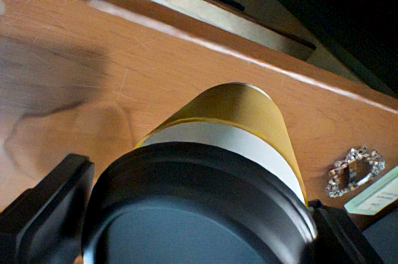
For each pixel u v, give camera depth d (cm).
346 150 36.4
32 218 6.2
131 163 7.9
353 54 58.1
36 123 21.3
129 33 18.7
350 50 59.9
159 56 20.4
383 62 74.2
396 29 158.0
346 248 7.7
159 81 21.8
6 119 20.5
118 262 8.6
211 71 22.5
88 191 9.3
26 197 6.8
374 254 7.5
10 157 22.8
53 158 24.0
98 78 20.3
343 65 56.9
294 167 9.5
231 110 10.5
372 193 45.6
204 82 23.1
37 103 20.3
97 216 7.8
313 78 26.7
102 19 17.7
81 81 20.1
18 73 18.5
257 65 23.4
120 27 18.3
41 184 7.4
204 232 7.2
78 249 9.6
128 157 8.2
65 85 20.0
